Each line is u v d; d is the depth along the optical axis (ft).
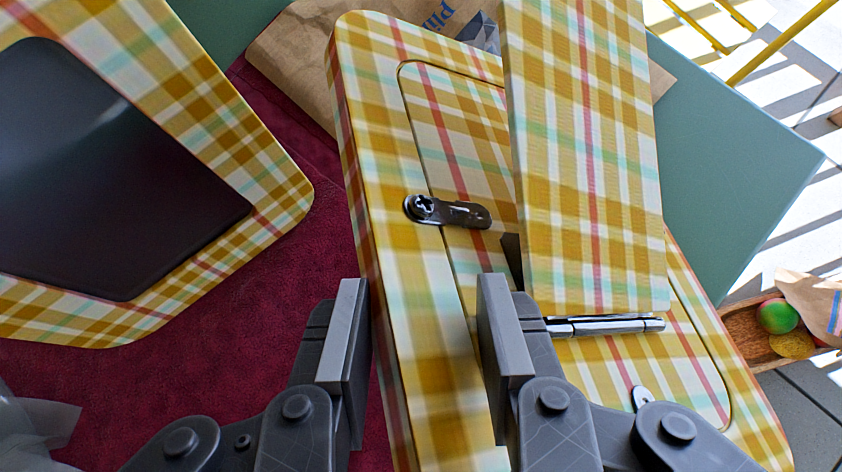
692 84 1.045
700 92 1.040
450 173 0.498
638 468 0.227
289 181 0.843
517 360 0.279
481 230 0.471
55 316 0.721
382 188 0.431
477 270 0.436
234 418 0.903
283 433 0.237
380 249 0.389
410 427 0.317
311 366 0.301
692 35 2.001
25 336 0.712
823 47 3.609
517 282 0.449
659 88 0.996
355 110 0.474
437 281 0.401
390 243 0.398
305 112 1.036
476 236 0.462
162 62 0.528
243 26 1.101
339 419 0.265
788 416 3.060
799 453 3.012
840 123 3.440
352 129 0.457
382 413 0.896
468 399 0.351
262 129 0.704
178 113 0.591
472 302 0.410
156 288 0.833
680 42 1.995
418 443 0.312
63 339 0.773
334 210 0.961
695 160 1.008
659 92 0.992
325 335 0.327
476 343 0.387
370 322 0.382
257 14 1.107
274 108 1.040
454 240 0.443
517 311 0.340
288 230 0.965
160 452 0.231
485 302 0.331
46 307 0.695
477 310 0.386
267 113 1.038
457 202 0.469
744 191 0.991
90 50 0.471
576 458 0.216
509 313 0.319
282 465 0.221
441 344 0.366
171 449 0.226
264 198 0.833
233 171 0.732
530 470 0.212
